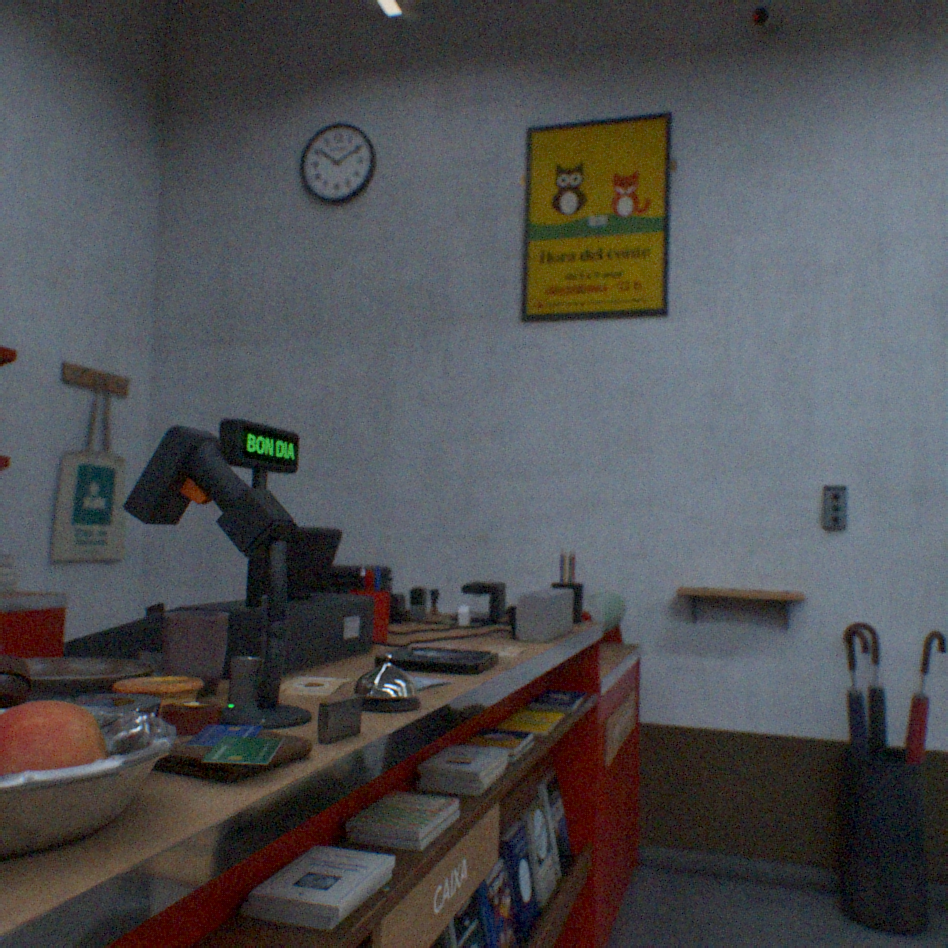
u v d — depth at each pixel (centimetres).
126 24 377.2
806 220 318.3
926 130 309.4
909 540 301.5
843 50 319.1
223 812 68.6
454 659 151.9
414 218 361.6
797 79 322.8
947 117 307.8
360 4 375.5
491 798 138.4
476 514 345.3
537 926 189.1
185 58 398.5
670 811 316.0
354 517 359.8
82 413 353.1
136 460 383.8
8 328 318.5
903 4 314.6
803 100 321.7
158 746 63.5
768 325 319.4
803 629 308.9
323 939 88.4
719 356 323.4
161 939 82.7
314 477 366.1
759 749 309.1
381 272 364.1
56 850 60.0
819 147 318.9
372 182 368.1
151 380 391.8
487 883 167.1
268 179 382.2
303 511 366.4
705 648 317.6
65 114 344.3
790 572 311.4
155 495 104.8
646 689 322.4
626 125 338.1
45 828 57.8
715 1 333.2
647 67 338.7
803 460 312.8
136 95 383.0
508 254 349.1
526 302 343.9
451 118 360.1
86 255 354.8
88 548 352.7
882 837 272.2
